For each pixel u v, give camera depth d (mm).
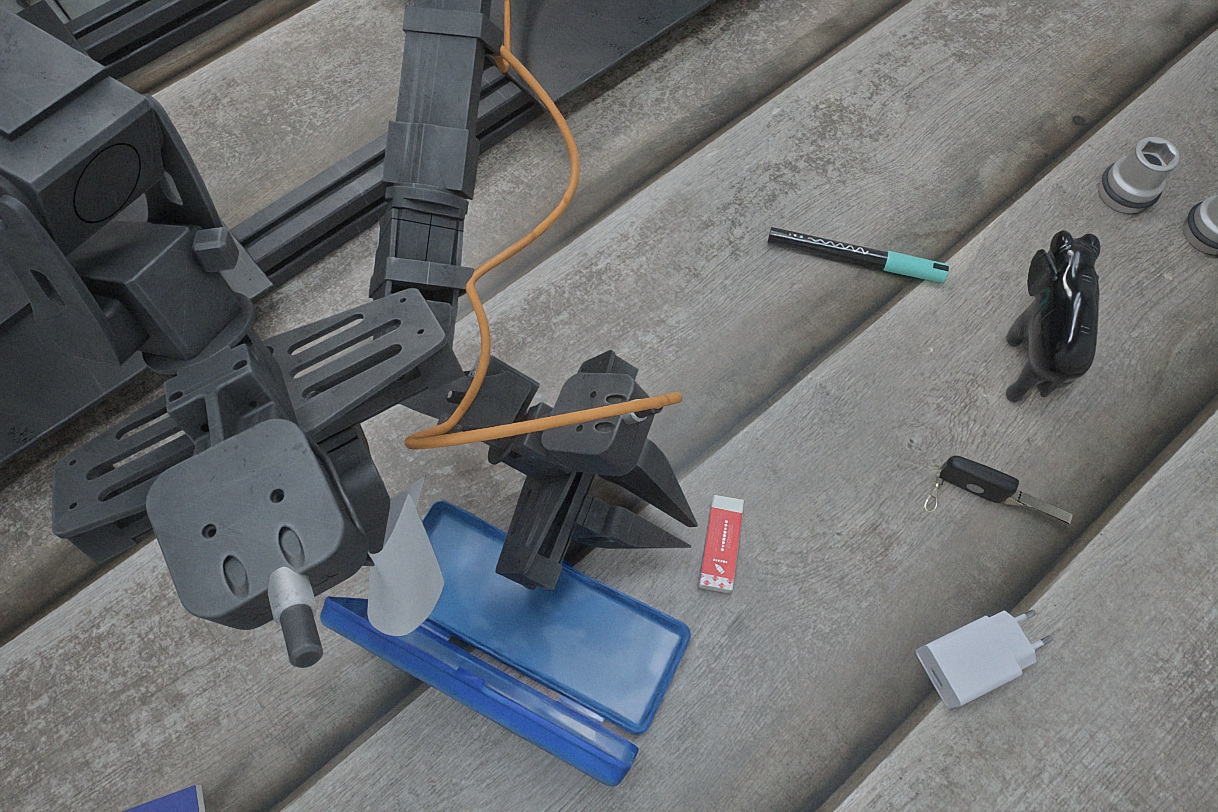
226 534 237
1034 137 735
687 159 729
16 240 242
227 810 530
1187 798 528
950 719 548
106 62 757
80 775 539
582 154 732
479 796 532
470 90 474
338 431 330
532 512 521
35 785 537
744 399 639
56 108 239
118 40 745
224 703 555
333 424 327
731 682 558
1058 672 559
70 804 532
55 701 557
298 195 668
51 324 277
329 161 731
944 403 636
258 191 719
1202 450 620
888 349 655
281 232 654
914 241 694
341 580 254
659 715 550
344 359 326
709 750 541
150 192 294
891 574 585
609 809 528
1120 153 728
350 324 667
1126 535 595
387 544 395
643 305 672
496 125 725
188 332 284
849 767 537
